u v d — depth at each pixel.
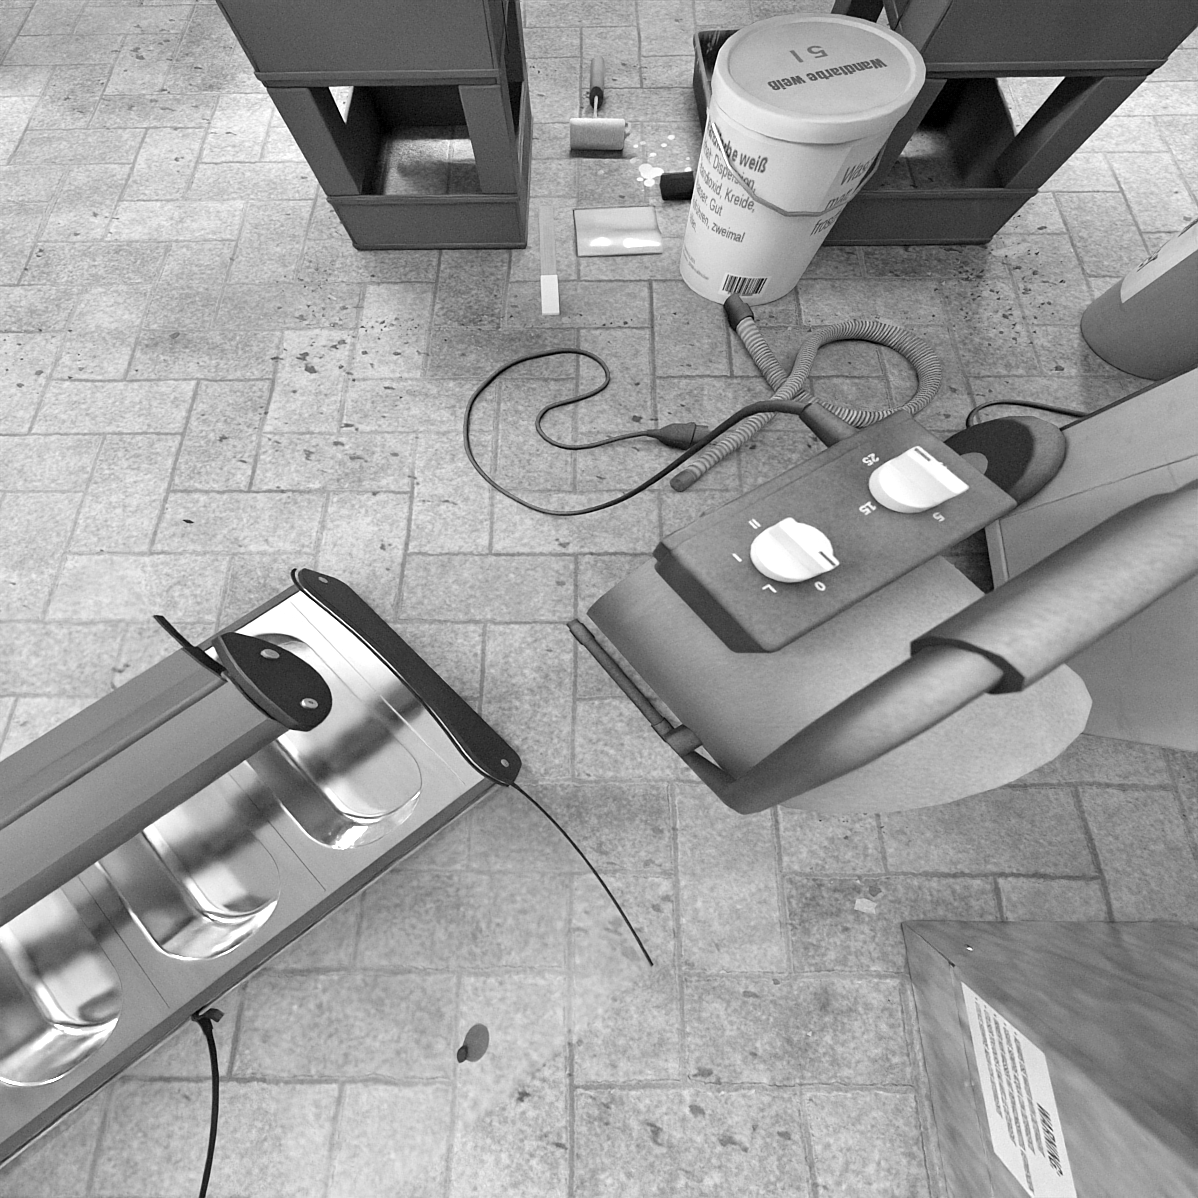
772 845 0.392
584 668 0.435
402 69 0.402
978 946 0.342
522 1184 0.334
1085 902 0.378
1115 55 0.391
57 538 0.479
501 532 0.475
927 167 0.612
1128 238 0.573
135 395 0.527
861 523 0.149
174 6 0.731
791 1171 0.334
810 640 0.166
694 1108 0.344
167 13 0.726
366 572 0.465
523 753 0.415
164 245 0.590
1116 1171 0.222
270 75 0.405
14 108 0.668
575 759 0.413
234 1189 0.335
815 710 0.170
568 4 0.719
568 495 0.485
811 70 0.371
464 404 0.518
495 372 0.521
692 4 0.715
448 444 0.504
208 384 0.530
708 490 0.485
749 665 0.180
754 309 0.550
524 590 0.457
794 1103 0.344
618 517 0.478
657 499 0.483
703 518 0.150
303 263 0.578
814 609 0.141
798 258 0.490
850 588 0.143
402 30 0.377
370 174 0.611
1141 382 0.515
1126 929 0.362
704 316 0.548
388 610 0.453
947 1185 0.327
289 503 0.487
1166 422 0.280
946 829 0.394
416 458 0.500
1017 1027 0.273
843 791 0.174
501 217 0.539
